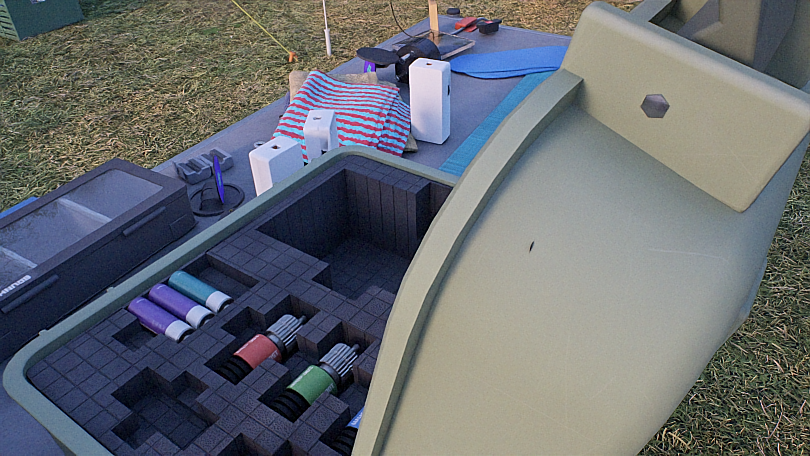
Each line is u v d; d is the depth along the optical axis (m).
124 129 2.086
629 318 0.074
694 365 0.075
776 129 0.073
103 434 0.305
